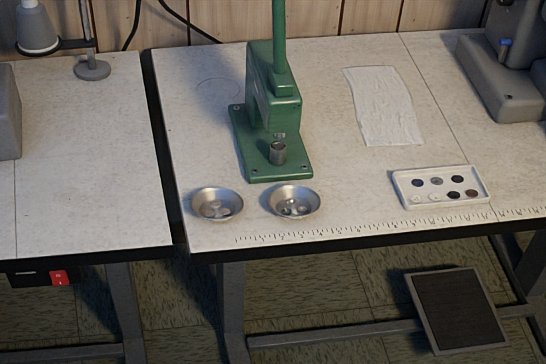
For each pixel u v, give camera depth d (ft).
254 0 5.023
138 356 6.109
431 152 4.506
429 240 4.217
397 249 7.054
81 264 4.074
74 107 4.709
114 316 6.536
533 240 6.270
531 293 6.471
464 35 4.944
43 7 4.441
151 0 4.911
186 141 4.532
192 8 5.009
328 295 6.716
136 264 6.899
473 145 4.550
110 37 5.108
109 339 6.386
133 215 4.164
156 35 5.149
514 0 4.427
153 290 6.721
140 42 5.178
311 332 6.195
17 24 4.501
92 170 4.372
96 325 6.473
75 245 4.024
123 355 6.079
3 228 4.088
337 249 4.161
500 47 4.711
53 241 4.038
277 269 6.891
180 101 4.755
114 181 4.320
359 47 5.131
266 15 5.138
